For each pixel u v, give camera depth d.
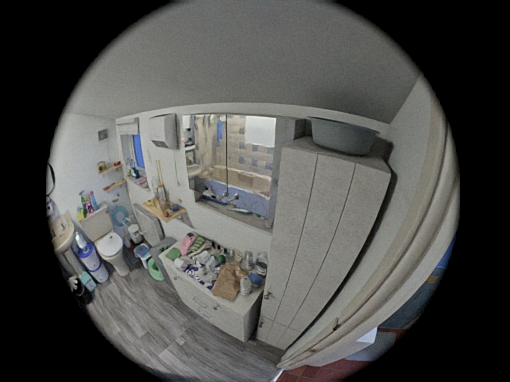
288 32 0.246
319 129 0.456
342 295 0.544
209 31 0.271
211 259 1.172
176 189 1.365
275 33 0.259
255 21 0.227
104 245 1.551
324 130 0.442
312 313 0.693
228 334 1.321
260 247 1.114
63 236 1.135
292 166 0.477
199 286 0.987
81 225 1.506
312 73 0.391
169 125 1.021
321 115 0.630
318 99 0.546
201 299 1.098
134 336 1.030
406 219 0.231
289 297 0.721
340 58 0.280
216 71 0.491
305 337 0.784
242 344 1.229
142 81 0.576
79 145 1.296
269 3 0.164
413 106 0.246
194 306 1.346
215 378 0.842
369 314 0.296
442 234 0.148
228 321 1.051
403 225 0.237
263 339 1.183
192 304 1.346
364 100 0.424
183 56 0.392
